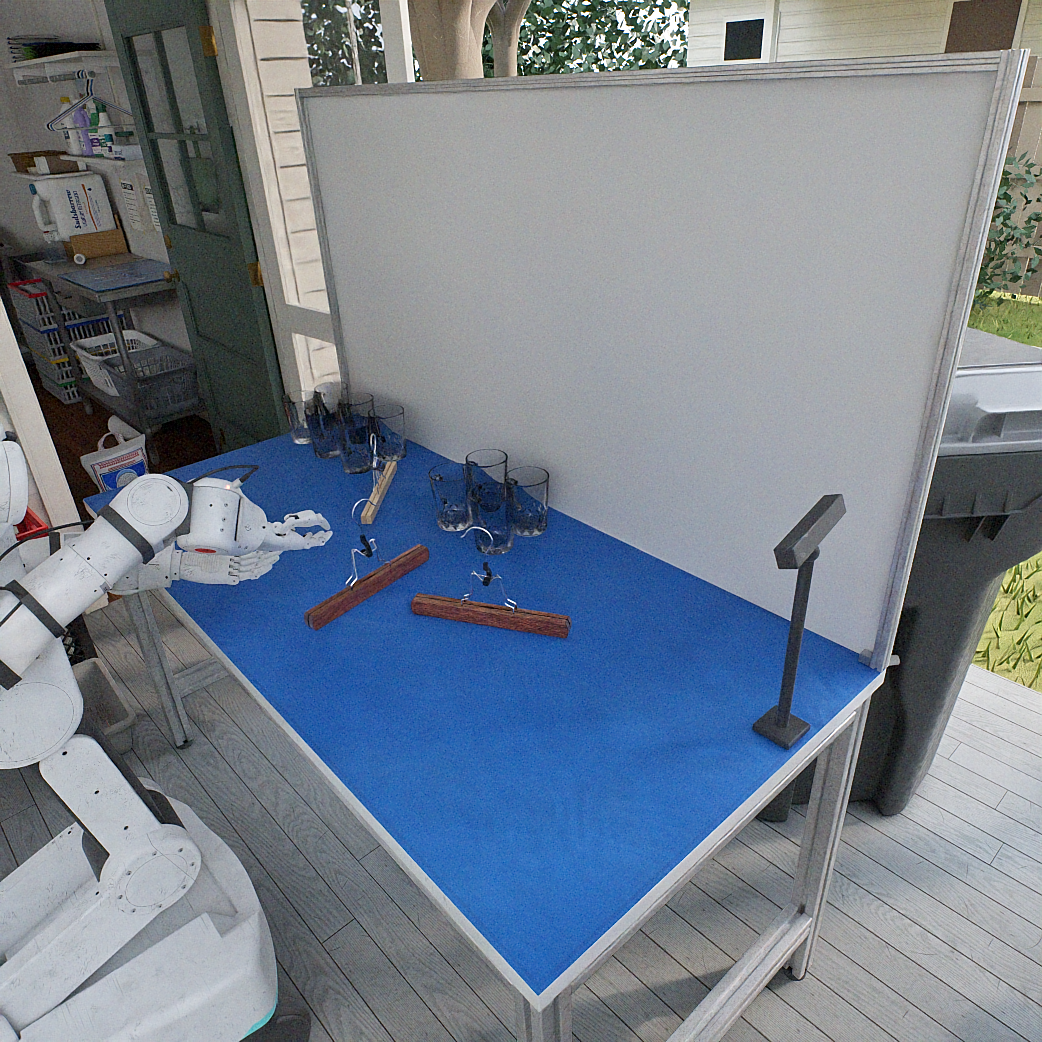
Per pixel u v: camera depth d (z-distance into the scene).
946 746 2.205
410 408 2.122
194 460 4.166
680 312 1.340
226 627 1.459
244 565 1.448
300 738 1.207
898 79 0.969
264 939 1.446
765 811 1.988
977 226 0.943
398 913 1.837
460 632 1.414
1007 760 2.152
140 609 2.104
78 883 1.453
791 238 1.145
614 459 1.592
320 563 1.640
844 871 1.879
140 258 4.387
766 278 1.198
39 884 1.403
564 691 1.266
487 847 1.015
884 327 1.089
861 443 1.176
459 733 1.195
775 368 1.241
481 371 1.824
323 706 1.261
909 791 1.962
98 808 1.282
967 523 1.548
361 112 1.819
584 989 1.665
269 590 1.561
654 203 1.302
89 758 1.242
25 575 1.088
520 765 1.134
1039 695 2.363
